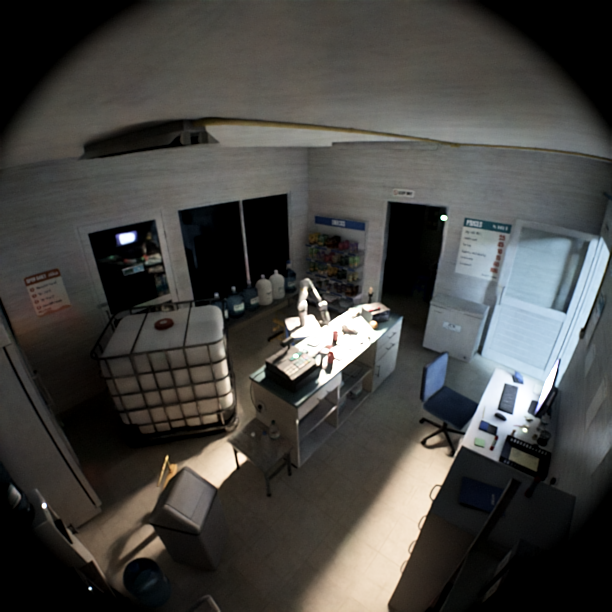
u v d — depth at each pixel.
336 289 5.885
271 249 5.535
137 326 3.199
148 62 0.368
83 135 1.126
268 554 2.273
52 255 2.991
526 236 3.753
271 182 5.020
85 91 0.461
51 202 2.841
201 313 3.445
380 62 0.417
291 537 2.396
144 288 3.916
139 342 2.920
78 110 0.614
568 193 3.273
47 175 2.736
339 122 1.296
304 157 5.423
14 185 2.528
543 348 3.883
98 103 0.580
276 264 5.744
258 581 2.091
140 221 3.625
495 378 3.011
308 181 5.665
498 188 3.769
